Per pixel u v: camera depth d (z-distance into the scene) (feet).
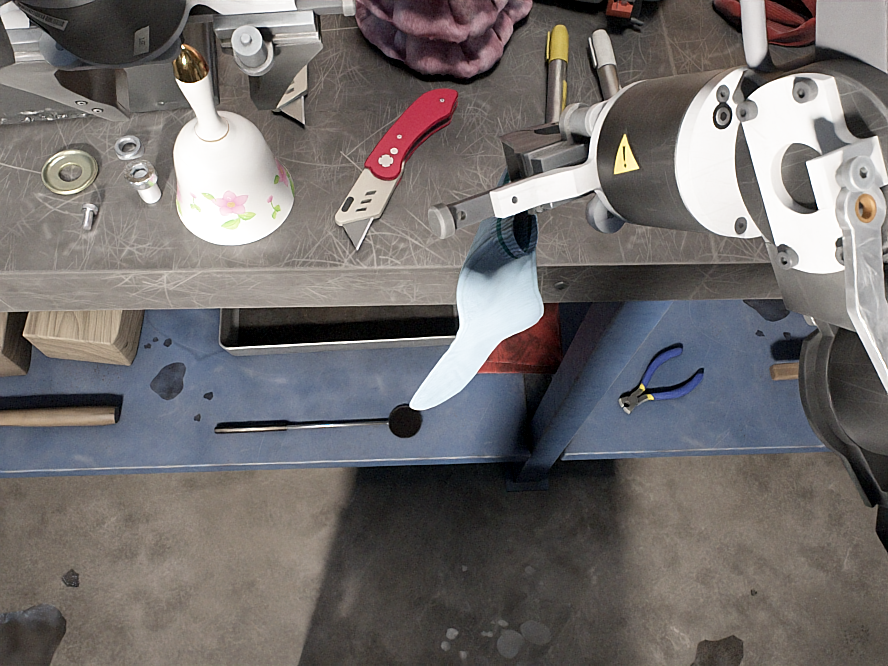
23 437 3.748
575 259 1.762
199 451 3.765
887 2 0.579
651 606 4.252
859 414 0.769
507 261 1.351
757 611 4.270
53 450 3.729
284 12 0.980
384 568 4.262
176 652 4.025
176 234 1.733
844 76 0.600
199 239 1.731
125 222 1.739
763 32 0.693
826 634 4.238
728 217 0.804
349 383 3.958
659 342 4.155
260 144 1.617
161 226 1.740
